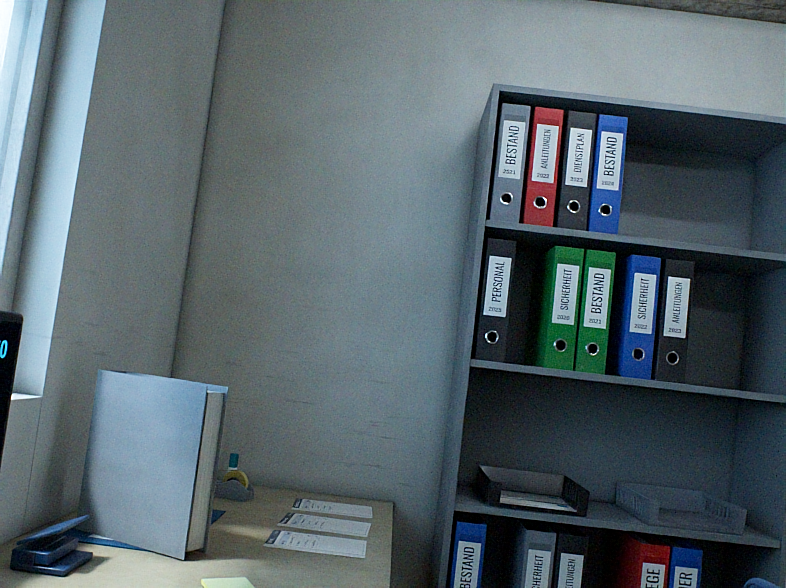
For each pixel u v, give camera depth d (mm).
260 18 2304
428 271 2227
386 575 1410
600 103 1949
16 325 905
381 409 2192
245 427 2192
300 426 2190
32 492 1410
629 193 2221
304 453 2183
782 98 2263
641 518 1897
